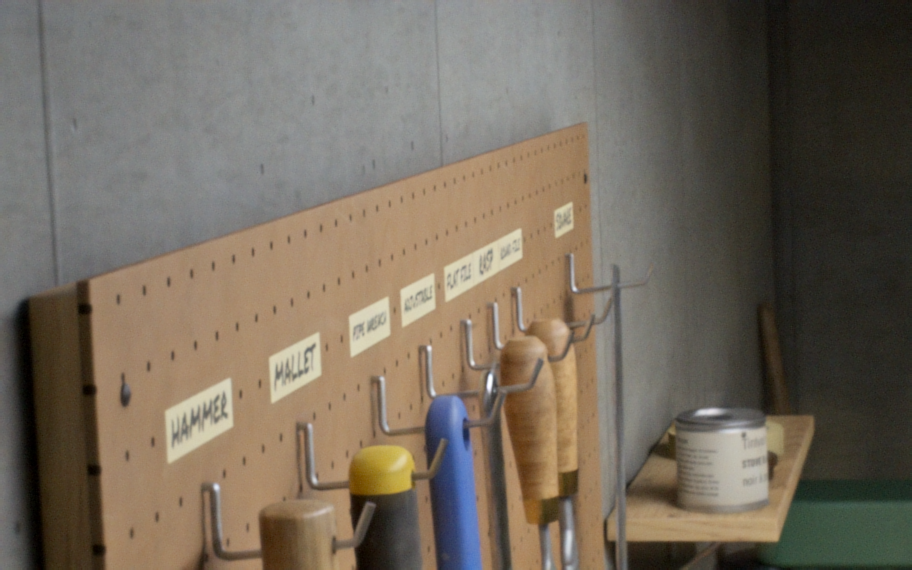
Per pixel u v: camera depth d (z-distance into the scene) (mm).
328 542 845
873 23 3756
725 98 3083
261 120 1031
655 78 2375
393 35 1275
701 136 2787
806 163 3800
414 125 1320
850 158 3786
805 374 3837
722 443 1962
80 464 763
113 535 767
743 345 3262
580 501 1694
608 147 2047
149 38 890
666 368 2414
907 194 3774
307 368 996
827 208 3801
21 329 763
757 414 1988
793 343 3835
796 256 3819
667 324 2430
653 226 2335
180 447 833
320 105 1127
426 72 1353
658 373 2350
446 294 1267
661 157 2409
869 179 3783
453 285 1285
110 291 769
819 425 3841
